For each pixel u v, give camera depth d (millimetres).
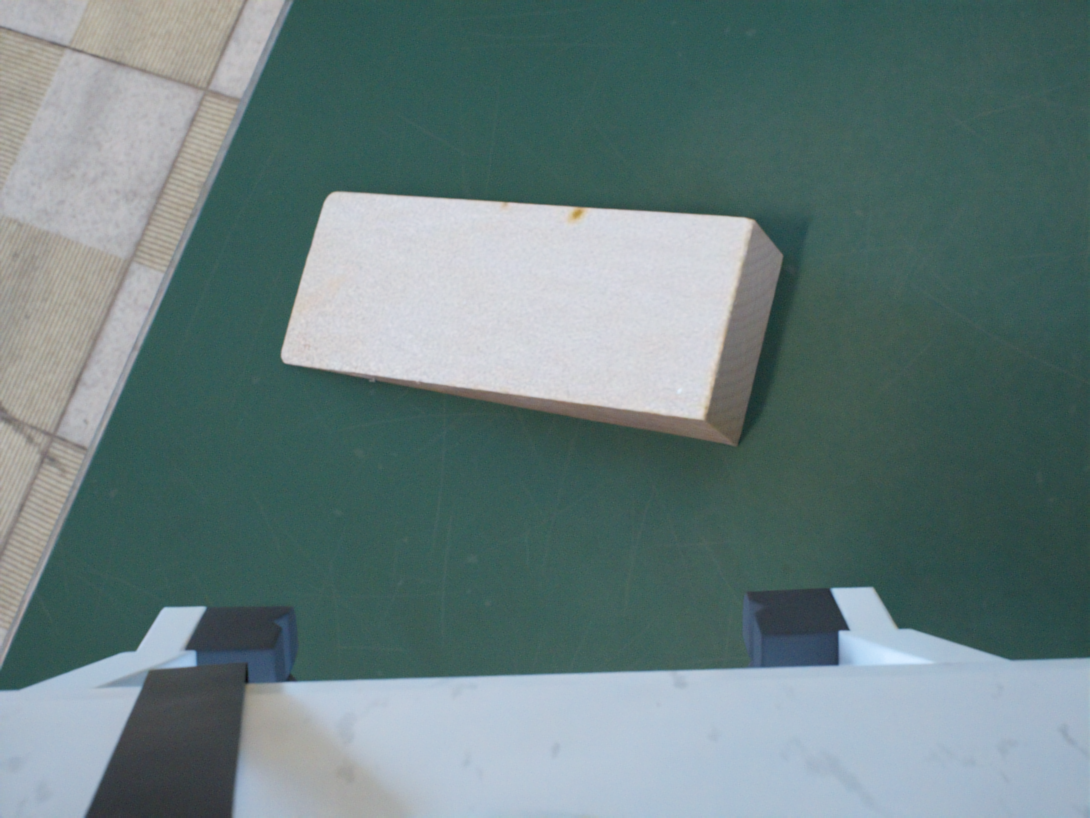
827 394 399
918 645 183
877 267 402
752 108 422
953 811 128
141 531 452
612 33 440
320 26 470
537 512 416
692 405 383
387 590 424
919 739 140
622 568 406
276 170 464
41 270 1493
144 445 457
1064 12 402
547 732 143
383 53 462
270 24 1474
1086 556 372
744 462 402
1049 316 386
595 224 409
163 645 190
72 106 1524
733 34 429
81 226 1490
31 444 1453
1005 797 130
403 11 463
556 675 156
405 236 438
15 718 148
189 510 448
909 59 412
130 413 461
